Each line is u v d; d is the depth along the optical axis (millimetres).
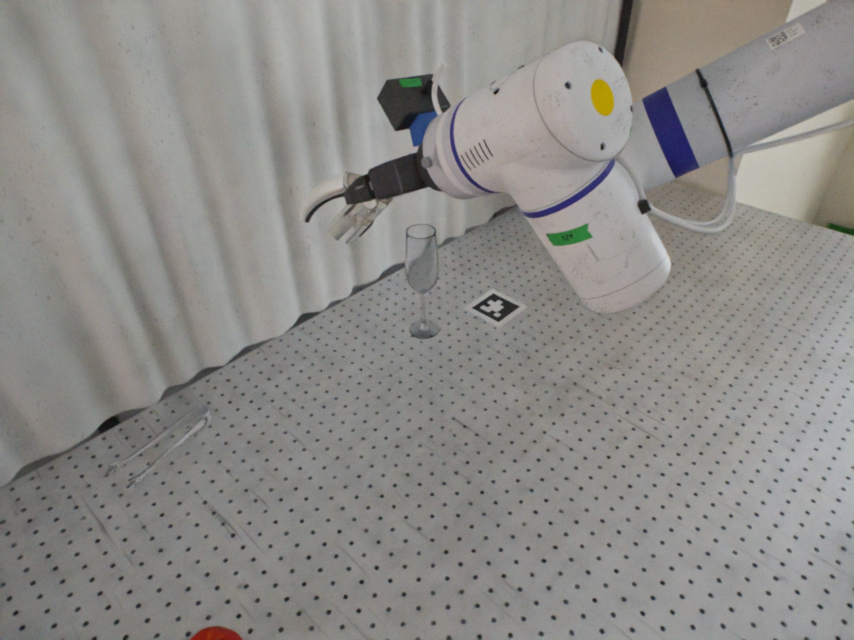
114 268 832
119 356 881
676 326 1116
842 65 533
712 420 921
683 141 600
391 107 622
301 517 784
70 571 724
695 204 1537
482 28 1172
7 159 685
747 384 986
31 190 713
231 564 730
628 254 539
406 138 1147
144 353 918
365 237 1178
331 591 701
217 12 781
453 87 1188
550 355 1050
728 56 586
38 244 749
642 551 741
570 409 942
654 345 1071
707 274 1263
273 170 965
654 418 925
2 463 819
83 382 873
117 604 690
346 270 1172
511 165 508
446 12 1097
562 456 865
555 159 478
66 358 837
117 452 875
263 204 961
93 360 870
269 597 696
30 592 704
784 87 553
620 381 994
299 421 924
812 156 2221
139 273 856
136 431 908
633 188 567
